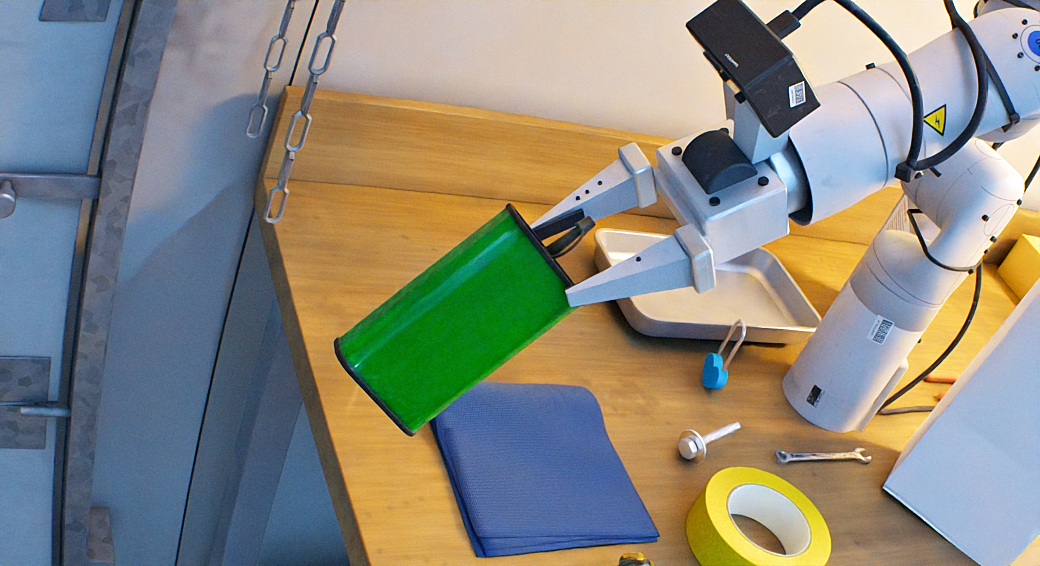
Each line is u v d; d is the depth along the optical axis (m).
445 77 1.121
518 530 0.869
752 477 0.987
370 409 0.909
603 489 0.945
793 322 1.264
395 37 1.062
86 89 0.890
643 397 1.072
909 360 1.344
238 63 1.007
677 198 0.638
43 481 1.201
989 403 1.022
